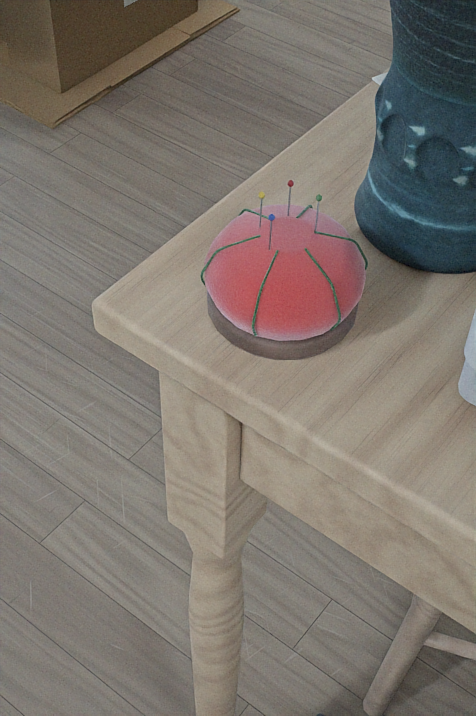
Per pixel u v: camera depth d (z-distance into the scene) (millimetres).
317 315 423
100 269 1558
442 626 1165
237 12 2097
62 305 1503
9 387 1392
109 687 1106
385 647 1146
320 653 1139
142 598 1180
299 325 423
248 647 1142
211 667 748
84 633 1148
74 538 1232
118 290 471
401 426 421
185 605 1175
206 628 699
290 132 1815
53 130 1800
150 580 1196
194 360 443
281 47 2009
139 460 1314
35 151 1757
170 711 1089
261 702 1099
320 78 1936
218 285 431
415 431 419
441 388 435
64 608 1168
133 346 465
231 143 1787
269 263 422
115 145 1775
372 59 1987
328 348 445
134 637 1146
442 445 414
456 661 1137
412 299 472
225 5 2098
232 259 428
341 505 499
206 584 658
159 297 469
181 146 1778
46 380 1403
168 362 453
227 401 441
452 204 456
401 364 444
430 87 420
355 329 458
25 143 1772
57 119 1808
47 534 1235
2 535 1232
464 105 419
